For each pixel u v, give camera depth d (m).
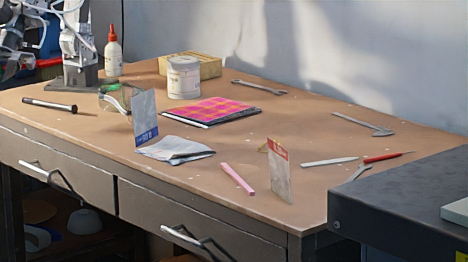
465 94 3.014
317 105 3.282
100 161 2.991
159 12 3.902
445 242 2.031
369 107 3.275
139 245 4.184
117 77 3.582
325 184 2.712
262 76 3.583
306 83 3.445
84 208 4.378
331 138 3.015
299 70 3.456
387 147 2.944
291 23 3.441
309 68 3.423
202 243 2.681
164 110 3.262
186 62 3.337
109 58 3.568
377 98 3.245
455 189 2.212
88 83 3.450
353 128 3.088
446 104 3.067
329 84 3.374
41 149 3.205
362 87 3.280
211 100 3.308
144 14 3.966
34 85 3.515
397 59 3.162
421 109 3.134
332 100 3.323
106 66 3.583
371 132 3.055
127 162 2.892
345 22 3.278
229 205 2.625
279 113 3.219
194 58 3.376
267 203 2.609
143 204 2.893
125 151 2.948
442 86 3.065
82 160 3.054
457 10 2.979
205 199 2.695
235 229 2.641
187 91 3.352
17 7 3.241
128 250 4.207
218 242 2.698
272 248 2.558
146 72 3.629
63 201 4.447
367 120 3.149
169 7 3.857
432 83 3.088
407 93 3.160
